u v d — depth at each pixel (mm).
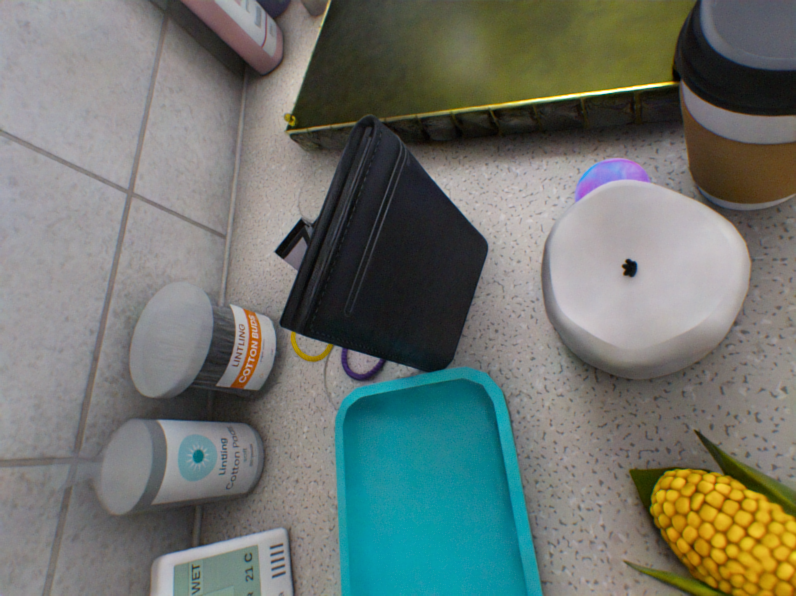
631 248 166
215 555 249
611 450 207
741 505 144
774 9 128
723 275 144
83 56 337
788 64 121
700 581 149
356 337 186
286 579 271
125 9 378
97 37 350
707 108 147
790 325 185
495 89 268
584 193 218
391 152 176
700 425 192
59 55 321
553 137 270
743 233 203
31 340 270
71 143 316
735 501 146
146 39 391
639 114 237
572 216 174
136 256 341
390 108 314
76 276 300
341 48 367
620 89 223
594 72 235
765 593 131
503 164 284
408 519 247
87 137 327
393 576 242
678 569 182
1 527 241
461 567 224
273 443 322
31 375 267
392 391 257
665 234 160
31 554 250
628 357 159
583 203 174
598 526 201
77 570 267
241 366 303
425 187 199
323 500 285
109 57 356
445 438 249
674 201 160
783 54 124
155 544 310
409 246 199
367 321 185
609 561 195
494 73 272
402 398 264
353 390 271
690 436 192
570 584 201
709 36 134
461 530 230
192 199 399
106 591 278
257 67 465
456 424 248
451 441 246
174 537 322
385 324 197
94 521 280
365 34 354
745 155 155
